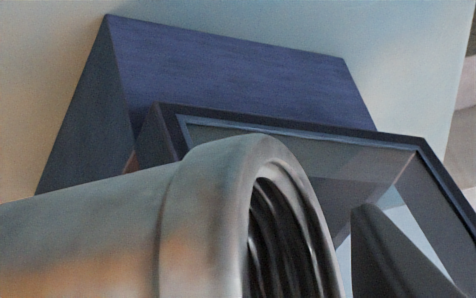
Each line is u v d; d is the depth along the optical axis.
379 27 0.314
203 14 0.286
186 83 0.267
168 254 0.068
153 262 0.070
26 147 0.317
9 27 0.269
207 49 0.286
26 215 0.082
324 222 0.098
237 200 0.070
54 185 0.311
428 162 0.262
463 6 0.316
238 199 0.070
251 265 0.101
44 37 0.276
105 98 0.265
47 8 0.267
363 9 0.304
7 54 0.278
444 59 0.338
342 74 0.313
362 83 0.337
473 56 1.920
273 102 0.281
